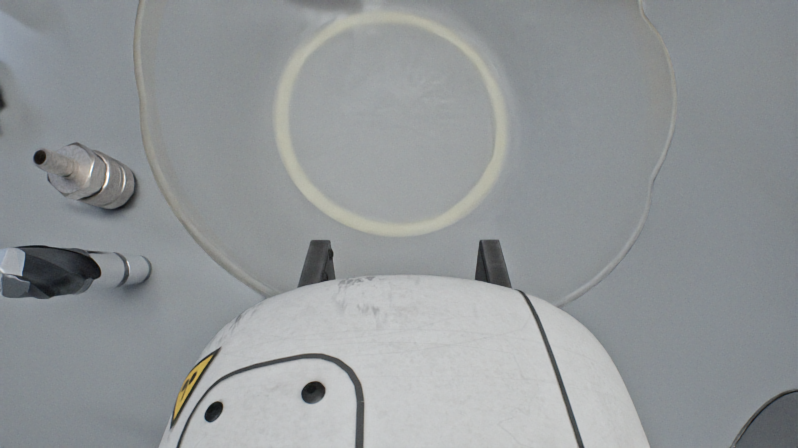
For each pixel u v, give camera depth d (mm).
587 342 60
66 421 193
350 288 62
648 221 260
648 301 255
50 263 122
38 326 195
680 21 283
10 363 190
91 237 205
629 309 252
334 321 55
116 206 200
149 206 212
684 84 277
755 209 279
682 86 276
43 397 192
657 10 279
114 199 192
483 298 60
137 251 209
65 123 207
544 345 54
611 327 249
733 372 263
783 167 289
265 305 64
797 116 298
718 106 281
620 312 251
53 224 202
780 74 299
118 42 216
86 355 199
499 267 86
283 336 55
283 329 56
